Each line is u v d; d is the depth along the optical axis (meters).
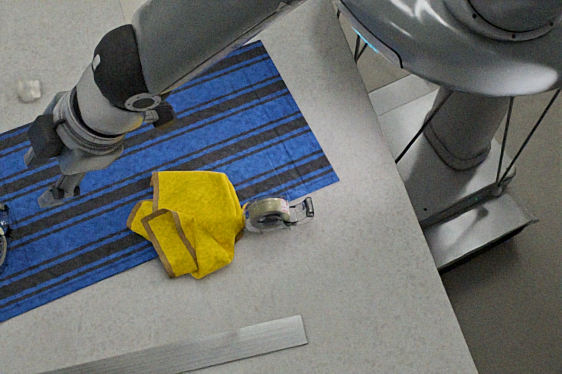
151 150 0.994
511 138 1.882
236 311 0.883
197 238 0.899
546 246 1.730
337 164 0.986
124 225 0.937
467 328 1.630
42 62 1.075
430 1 0.860
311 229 0.938
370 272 0.908
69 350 0.860
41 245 0.924
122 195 0.959
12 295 0.890
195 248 0.906
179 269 0.898
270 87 1.046
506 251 1.724
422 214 1.530
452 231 1.579
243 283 0.901
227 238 0.915
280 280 0.903
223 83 1.050
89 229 0.935
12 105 1.037
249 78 1.055
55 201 0.714
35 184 0.968
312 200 0.959
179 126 1.013
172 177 0.963
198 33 0.488
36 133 0.619
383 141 1.005
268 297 0.892
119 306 0.887
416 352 0.858
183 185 0.953
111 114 0.572
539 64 0.832
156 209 0.925
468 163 1.557
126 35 0.536
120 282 0.902
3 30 1.106
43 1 1.135
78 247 0.922
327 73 1.063
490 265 1.706
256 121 1.017
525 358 1.596
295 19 1.115
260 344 0.860
